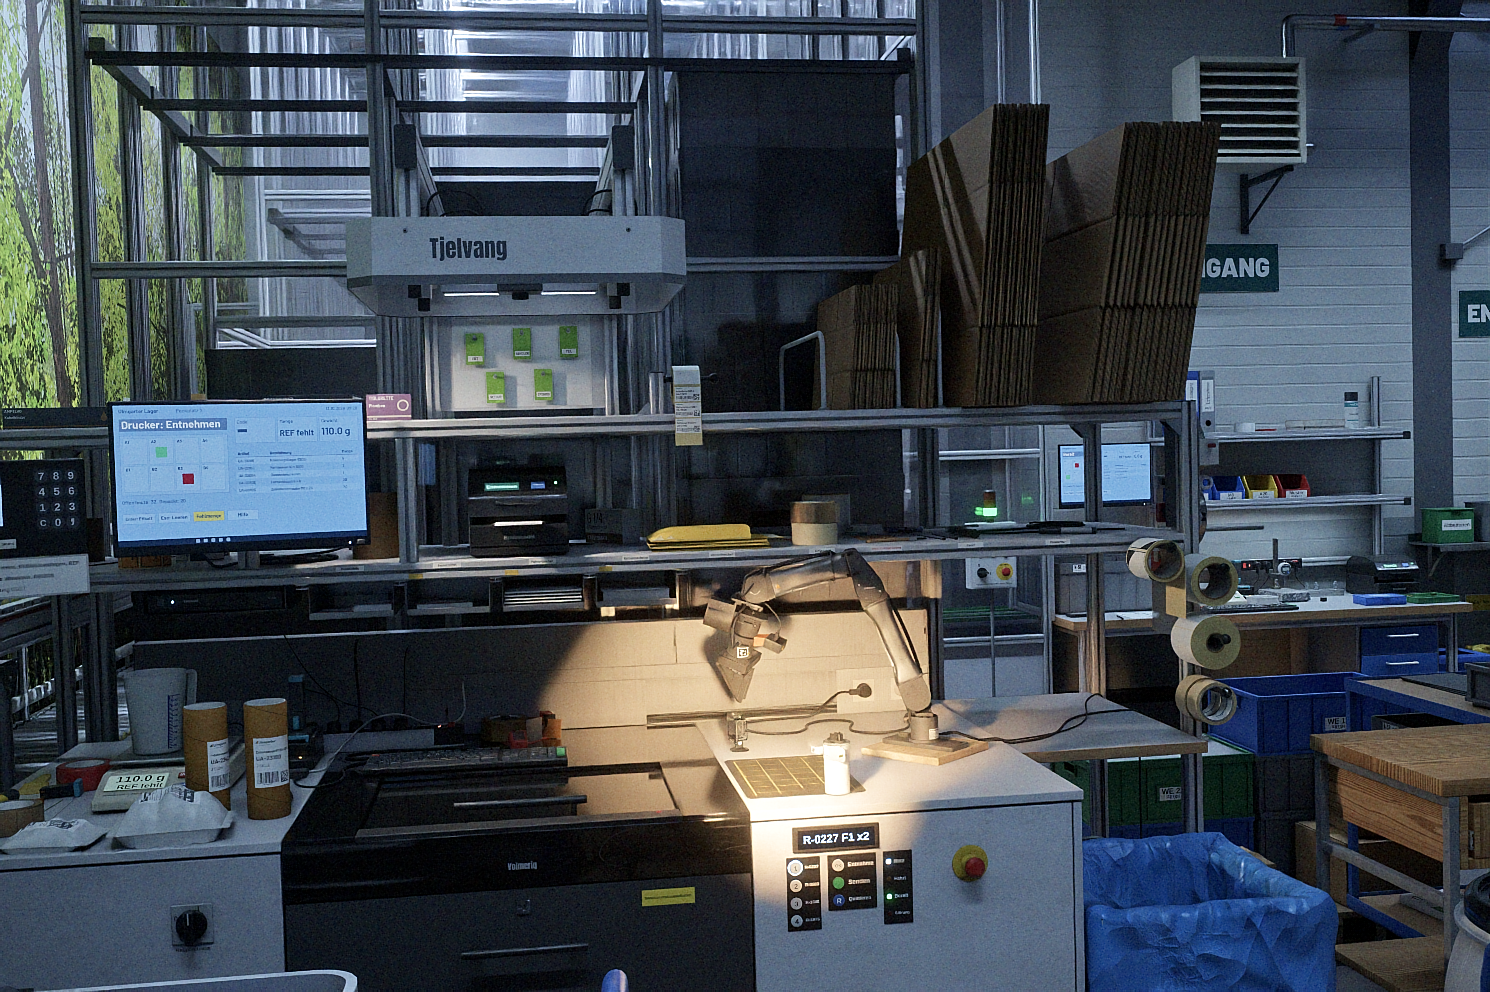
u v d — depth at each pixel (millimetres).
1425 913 4523
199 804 2668
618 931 2741
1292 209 7454
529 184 4428
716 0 7935
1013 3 7206
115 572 3122
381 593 3366
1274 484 7213
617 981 1596
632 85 4848
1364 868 3270
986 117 3304
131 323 4164
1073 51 7259
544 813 2845
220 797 2784
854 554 3201
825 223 4063
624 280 2675
